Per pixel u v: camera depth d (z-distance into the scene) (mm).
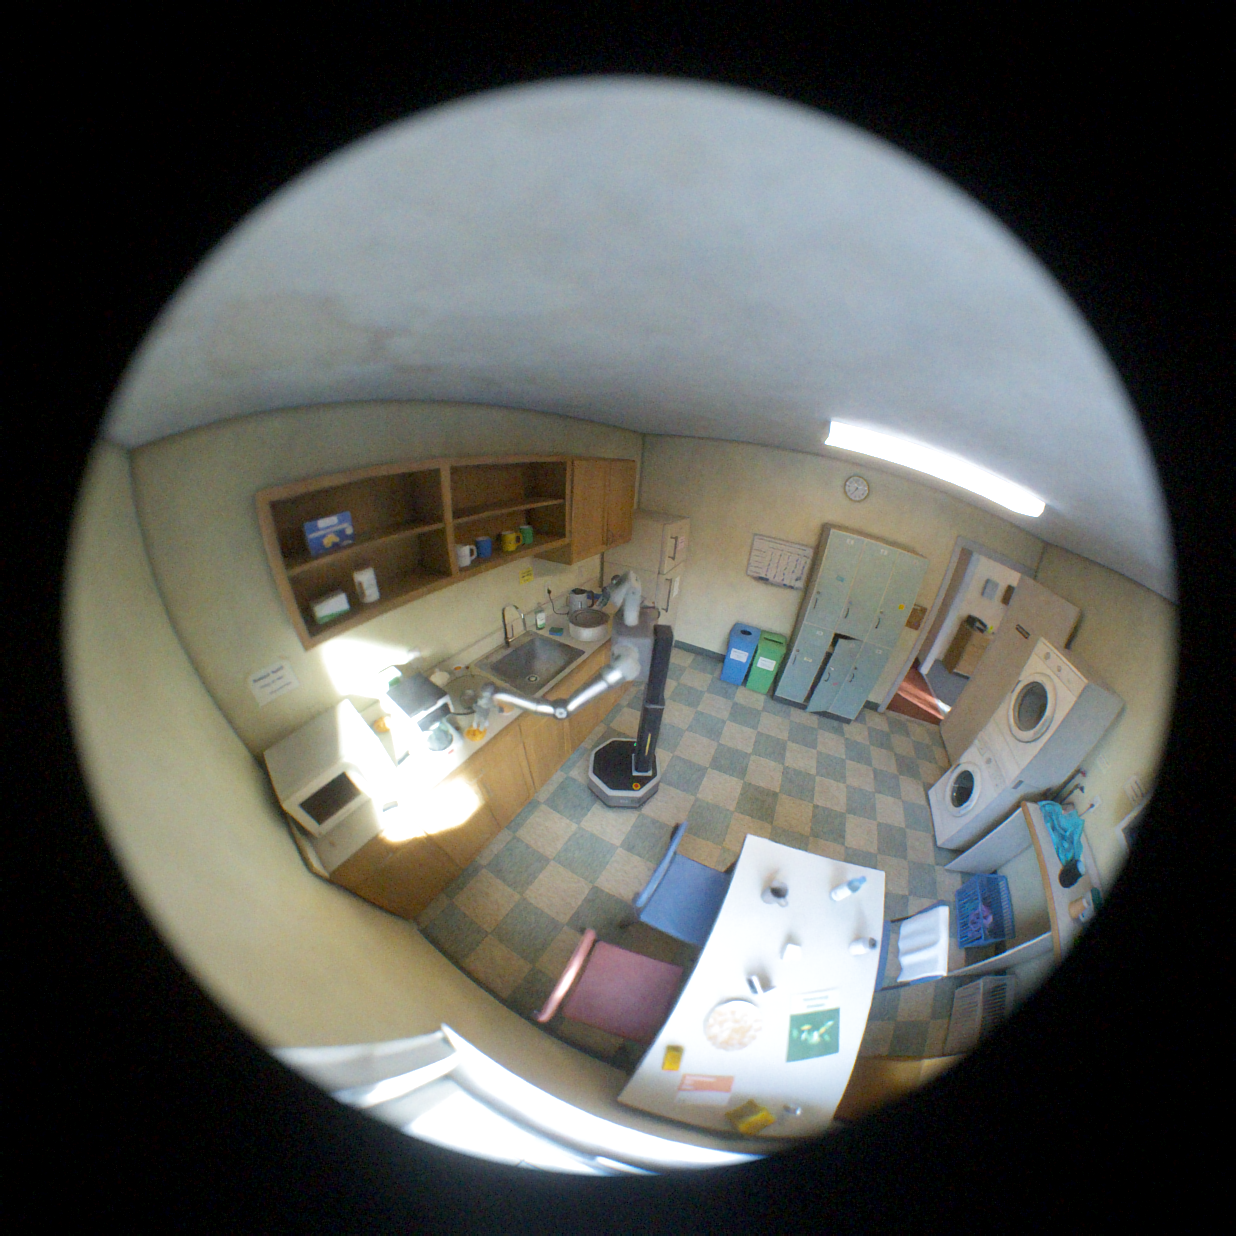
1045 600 1146
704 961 670
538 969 976
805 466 2337
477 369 776
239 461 497
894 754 2251
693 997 551
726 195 116
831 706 2673
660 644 1453
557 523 1908
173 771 187
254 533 641
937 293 127
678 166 85
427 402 1084
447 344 533
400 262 186
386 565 1214
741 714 2836
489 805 1457
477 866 1466
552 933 1174
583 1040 640
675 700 2993
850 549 2084
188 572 427
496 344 590
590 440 2248
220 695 589
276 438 591
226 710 612
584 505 1932
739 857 1042
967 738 1877
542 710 1242
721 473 2750
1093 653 615
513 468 1705
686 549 3090
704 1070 298
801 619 2673
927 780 1908
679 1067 312
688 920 981
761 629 3214
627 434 2674
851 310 265
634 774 1942
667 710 2866
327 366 429
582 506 1917
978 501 1360
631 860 1622
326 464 814
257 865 303
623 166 90
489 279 294
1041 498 538
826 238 136
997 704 1579
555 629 2225
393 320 344
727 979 598
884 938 694
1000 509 1197
